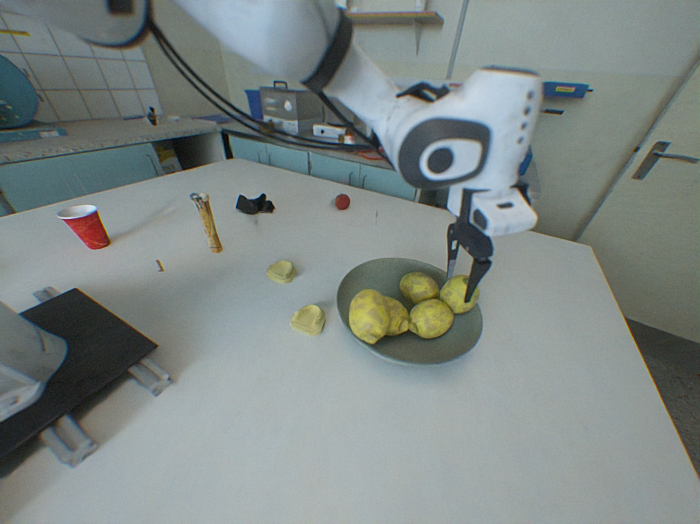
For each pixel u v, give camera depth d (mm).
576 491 356
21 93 1096
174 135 1416
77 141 1137
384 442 389
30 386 378
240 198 921
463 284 494
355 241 851
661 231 1192
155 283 634
